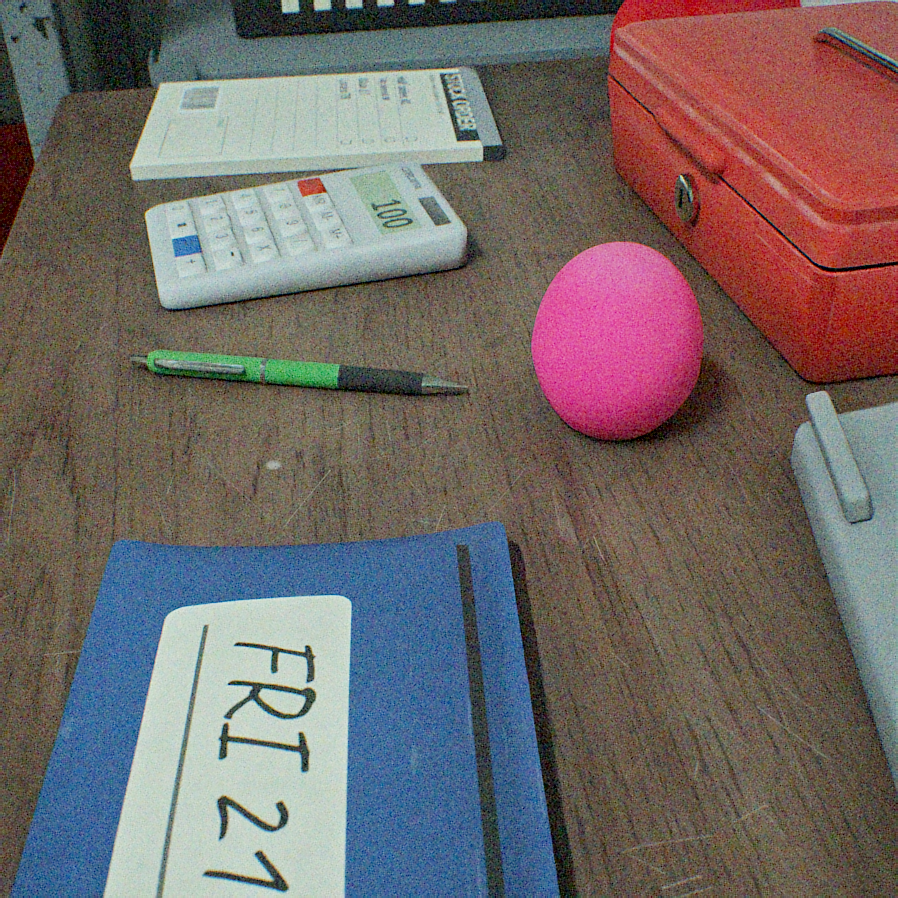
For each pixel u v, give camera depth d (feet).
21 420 1.473
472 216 1.960
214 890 0.815
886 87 1.624
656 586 1.186
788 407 1.453
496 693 1.004
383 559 1.128
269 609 1.055
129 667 1.022
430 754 0.920
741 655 1.103
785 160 1.449
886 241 1.361
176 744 0.928
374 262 1.743
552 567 1.214
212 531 1.278
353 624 1.034
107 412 1.483
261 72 2.679
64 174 2.165
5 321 1.693
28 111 2.620
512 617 1.094
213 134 2.237
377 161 2.149
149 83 4.044
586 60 2.667
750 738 1.020
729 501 1.299
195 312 1.701
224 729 0.933
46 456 1.405
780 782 0.980
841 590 1.123
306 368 1.502
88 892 0.832
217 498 1.327
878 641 1.028
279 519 1.293
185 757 0.915
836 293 1.388
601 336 1.280
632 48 1.886
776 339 1.541
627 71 1.915
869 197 1.340
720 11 2.235
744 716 1.041
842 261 1.361
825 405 1.262
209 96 2.427
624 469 1.354
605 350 1.282
